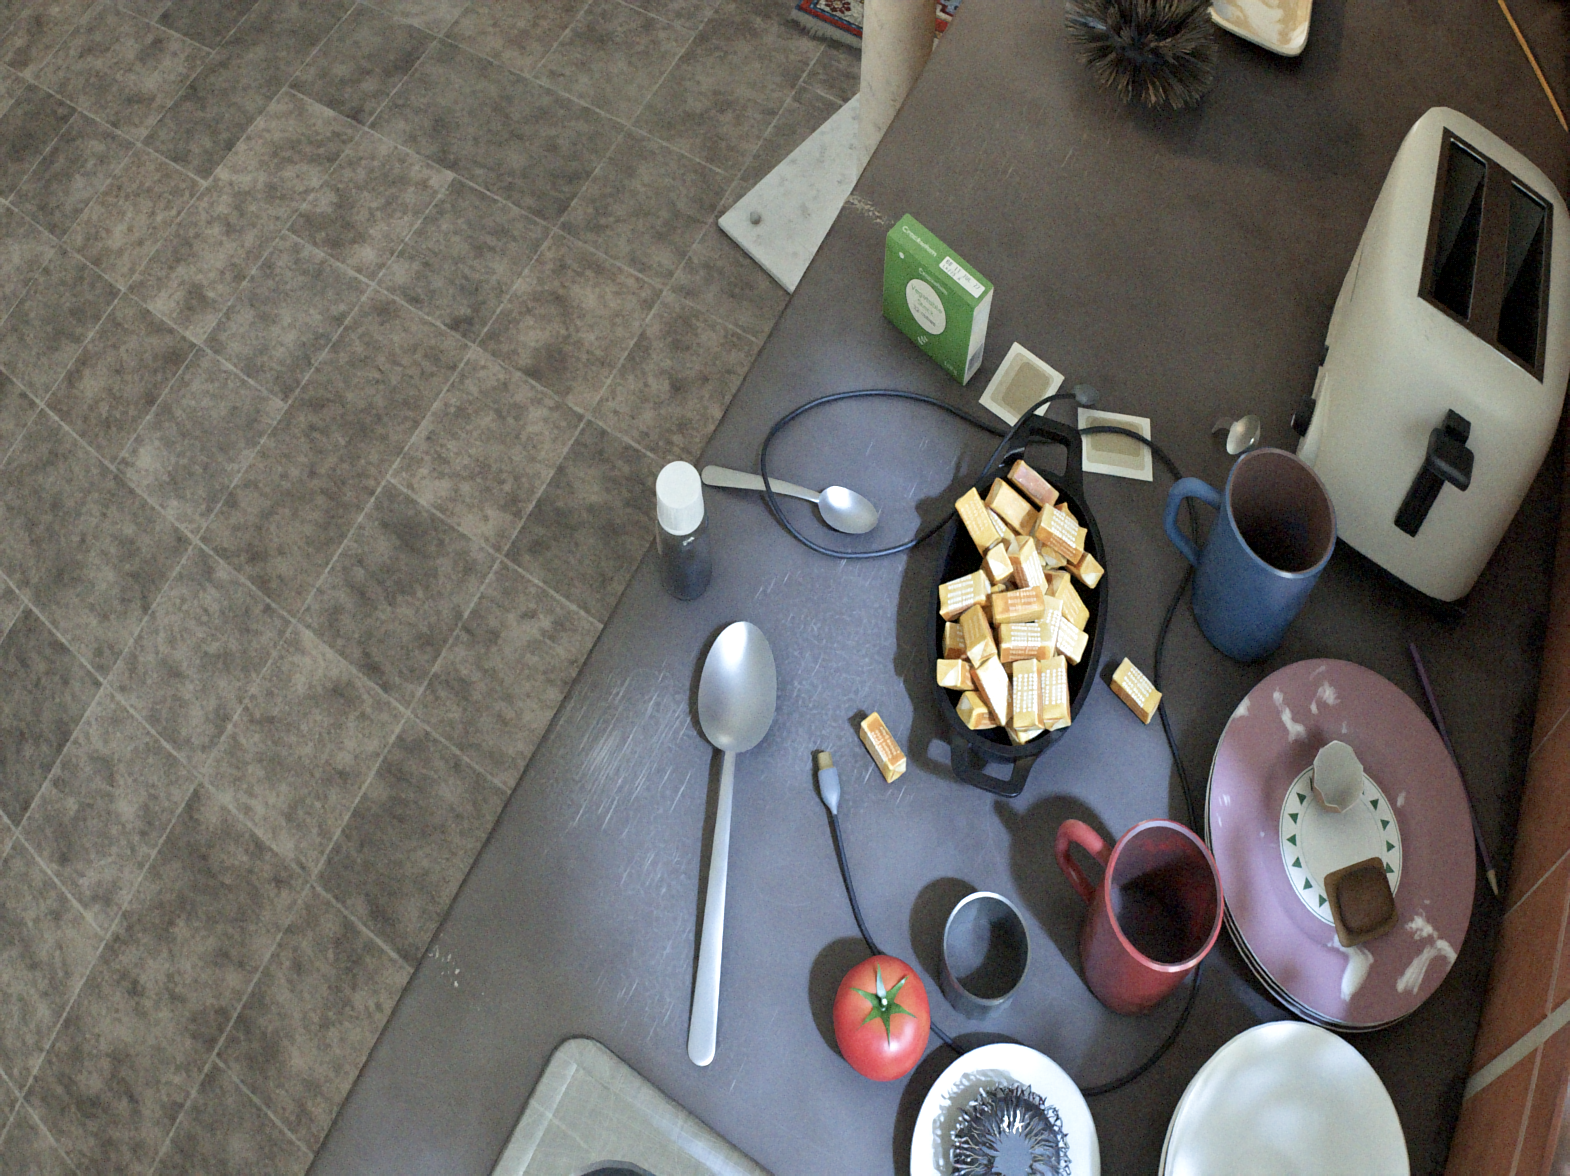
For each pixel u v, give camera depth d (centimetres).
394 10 254.9
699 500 79.2
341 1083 161.4
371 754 182.1
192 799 179.1
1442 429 71.1
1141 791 78.8
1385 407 74.1
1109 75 102.7
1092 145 103.5
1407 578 81.0
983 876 76.8
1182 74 102.7
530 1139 70.1
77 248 229.7
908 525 87.6
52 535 200.1
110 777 180.6
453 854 175.4
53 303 223.6
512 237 224.7
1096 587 82.0
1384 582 84.9
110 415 210.8
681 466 79.5
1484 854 74.9
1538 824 72.3
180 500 202.3
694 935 75.6
